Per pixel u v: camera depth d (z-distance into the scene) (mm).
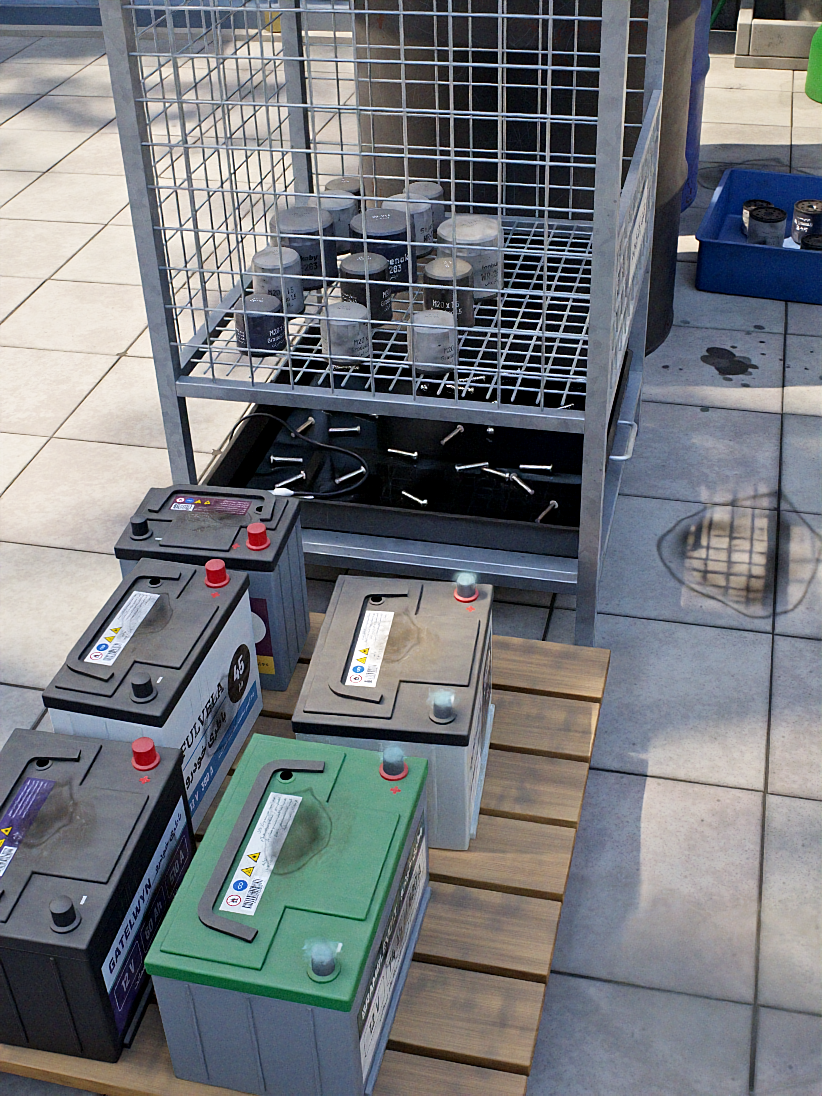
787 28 3805
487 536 1781
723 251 2624
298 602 1643
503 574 1748
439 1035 1231
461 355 2205
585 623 1761
